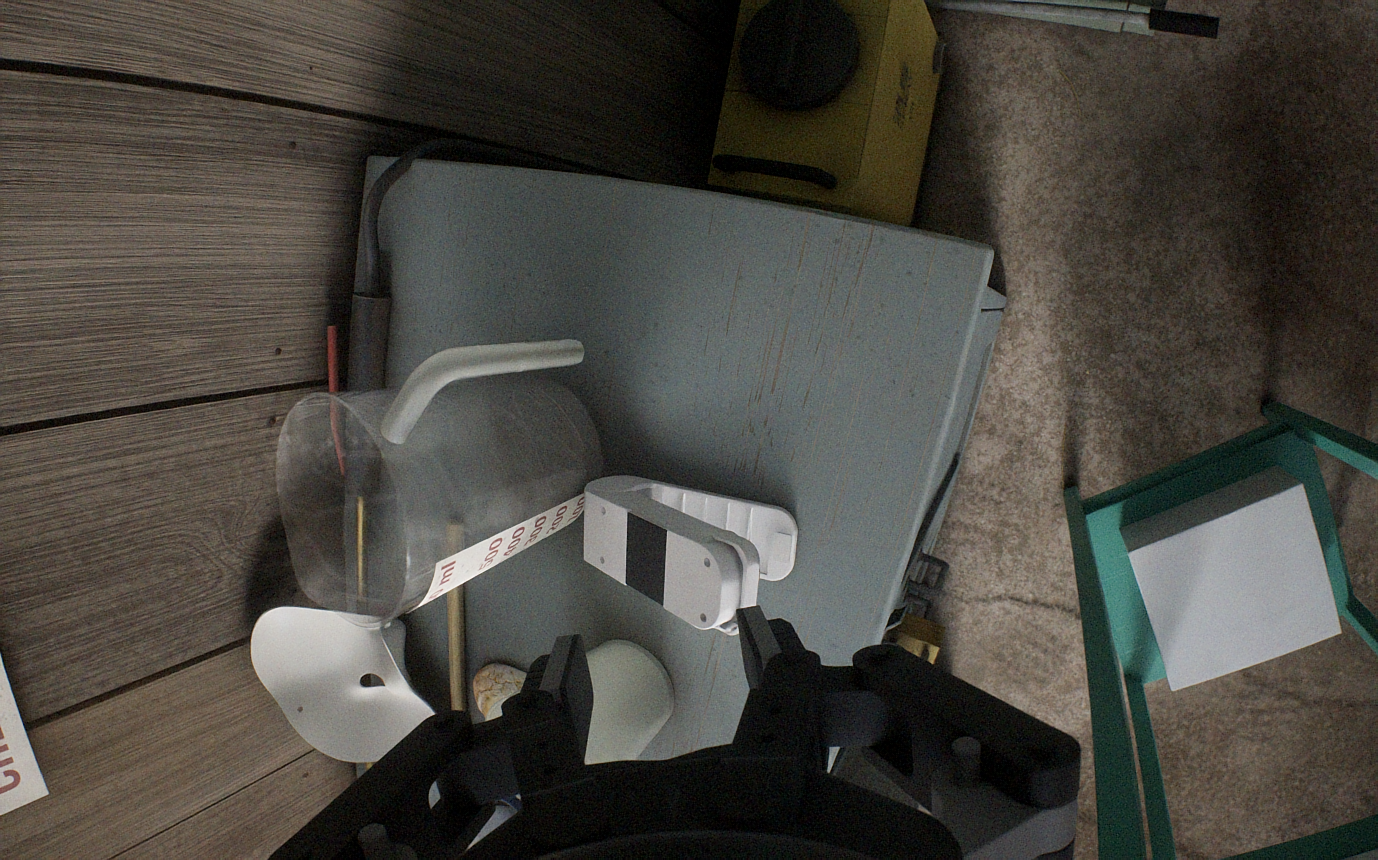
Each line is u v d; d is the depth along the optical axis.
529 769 0.105
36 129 0.250
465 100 0.496
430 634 0.463
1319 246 0.726
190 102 0.315
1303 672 0.798
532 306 0.366
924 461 0.273
